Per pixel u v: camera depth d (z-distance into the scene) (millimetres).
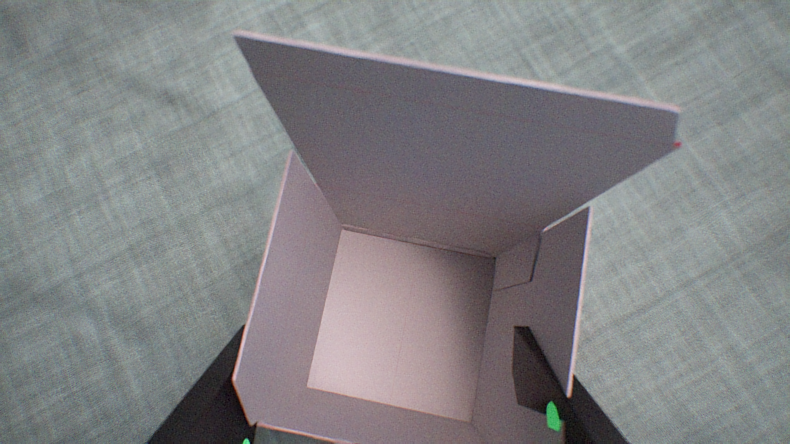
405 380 143
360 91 56
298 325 114
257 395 89
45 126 163
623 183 155
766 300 147
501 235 117
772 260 149
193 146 161
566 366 75
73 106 165
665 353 145
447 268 150
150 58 168
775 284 148
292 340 110
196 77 166
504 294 129
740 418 141
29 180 160
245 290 151
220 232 155
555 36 166
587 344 145
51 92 166
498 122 56
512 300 119
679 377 143
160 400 145
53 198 158
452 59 165
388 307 148
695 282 148
